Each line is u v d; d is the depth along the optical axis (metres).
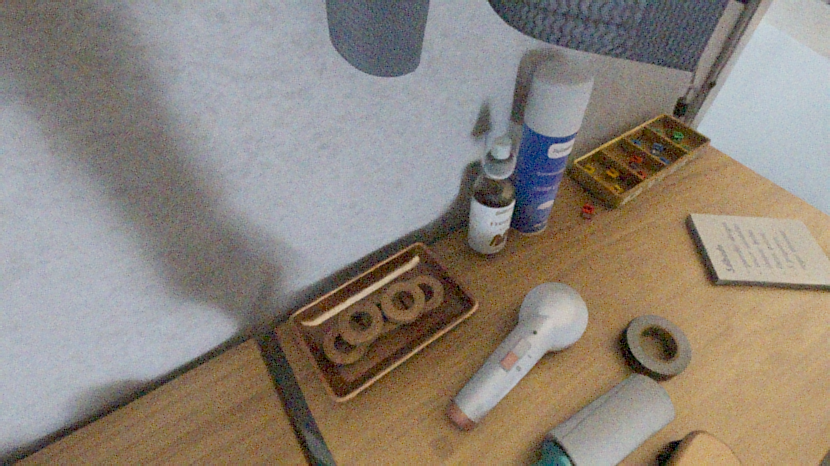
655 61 0.175
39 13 0.167
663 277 0.435
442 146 0.390
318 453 0.638
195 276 0.321
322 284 0.429
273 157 0.290
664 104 0.629
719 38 0.584
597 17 0.171
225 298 0.358
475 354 0.384
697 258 0.451
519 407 0.350
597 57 0.436
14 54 0.171
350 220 0.386
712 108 1.132
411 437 0.336
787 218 0.488
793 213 0.493
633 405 0.305
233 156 0.271
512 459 0.323
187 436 0.337
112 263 0.269
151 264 0.289
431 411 0.350
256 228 0.325
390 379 0.369
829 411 0.337
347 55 0.223
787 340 0.382
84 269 0.260
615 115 0.555
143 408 0.352
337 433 0.339
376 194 0.382
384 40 0.198
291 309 0.426
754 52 0.980
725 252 0.443
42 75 0.182
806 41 0.872
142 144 0.230
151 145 0.234
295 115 0.278
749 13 0.563
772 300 0.412
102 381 0.336
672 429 0.334
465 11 0.299
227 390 0.363
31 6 0.164
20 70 0.175
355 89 0.291
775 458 0.315
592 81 0.332
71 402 0.331
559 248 0.464
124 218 0.254
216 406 0.354
